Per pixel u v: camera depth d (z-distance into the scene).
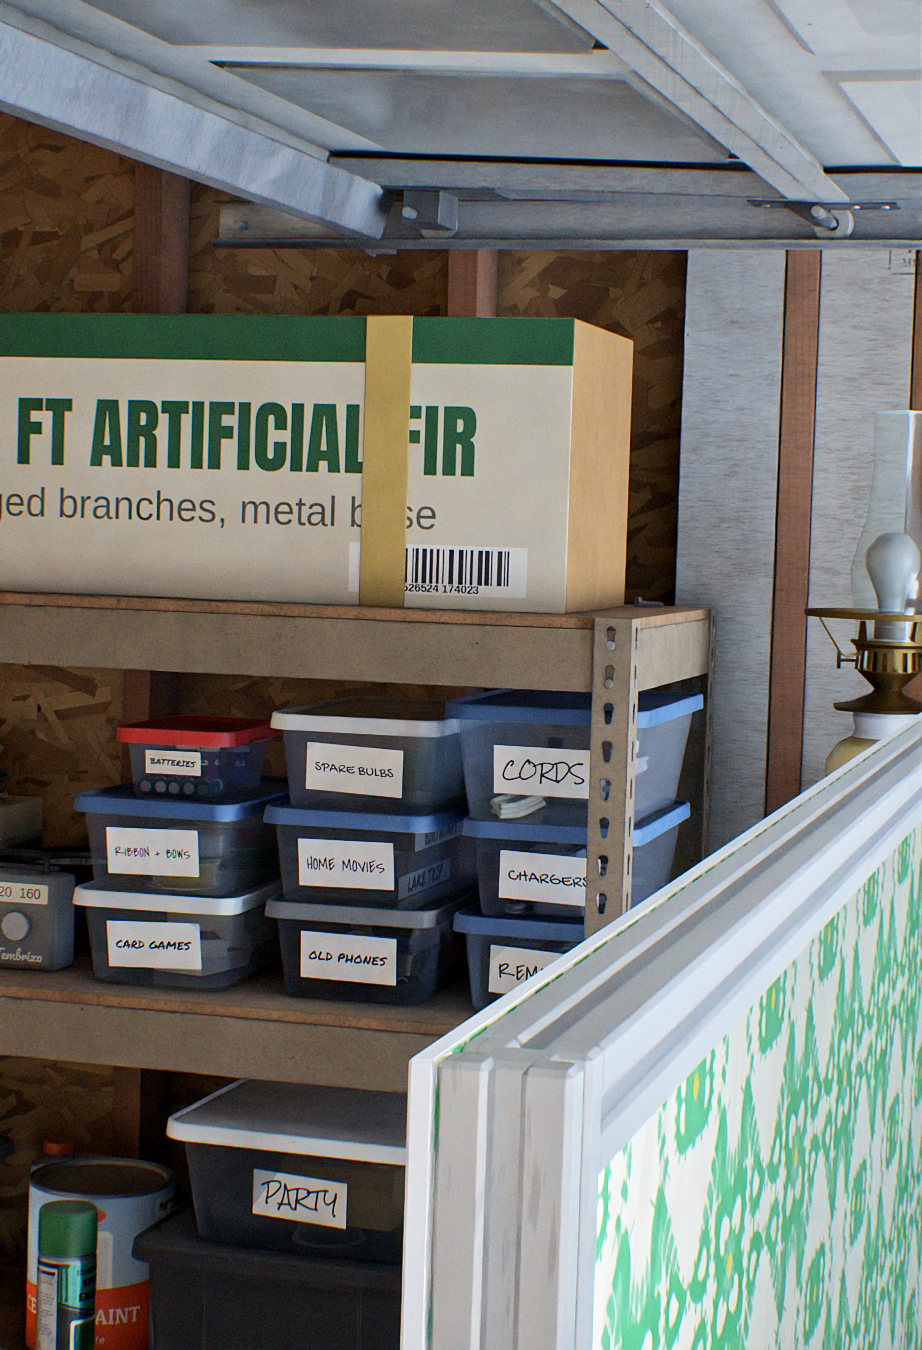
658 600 3.070
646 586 3.073
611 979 0.653
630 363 2.838
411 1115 0.539
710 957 0.686
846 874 0.985
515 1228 0.542
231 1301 2.685
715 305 2.944
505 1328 0.543
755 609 2.948
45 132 3.258
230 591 2.667
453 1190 0.538
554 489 2.573
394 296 3.142
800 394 2.922
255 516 2.656
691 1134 0.841
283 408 2.643
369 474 2.621
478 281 3.022
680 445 2.963
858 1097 1.319
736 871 0.846
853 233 2.670
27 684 3.302
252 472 2.655
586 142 3.067
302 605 2.600
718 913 0.753
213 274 3.205
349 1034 2.601
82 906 2.921
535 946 2.680
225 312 3.203
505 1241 0.542
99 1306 2.865
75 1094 3.311
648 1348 0.785
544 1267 0.533
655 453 3.062
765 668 2.948
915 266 2.887
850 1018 1.267
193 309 3.214
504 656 2.537
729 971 0.760
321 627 2.588
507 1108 0.541
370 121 2.812
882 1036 1.422
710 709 2.928
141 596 2.694
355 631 2.578
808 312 2.915
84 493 2.704
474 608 2.601
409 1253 0.541
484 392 2.587
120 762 3.272
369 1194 2.676
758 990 0.772
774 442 2.933
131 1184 2.921
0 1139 3.193
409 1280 0.541
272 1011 2.624
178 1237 2.736
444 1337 0.540
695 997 0.667
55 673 3.290
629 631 2.499
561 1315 0.533
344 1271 2.627
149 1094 3.215
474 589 2.600
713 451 2.952
